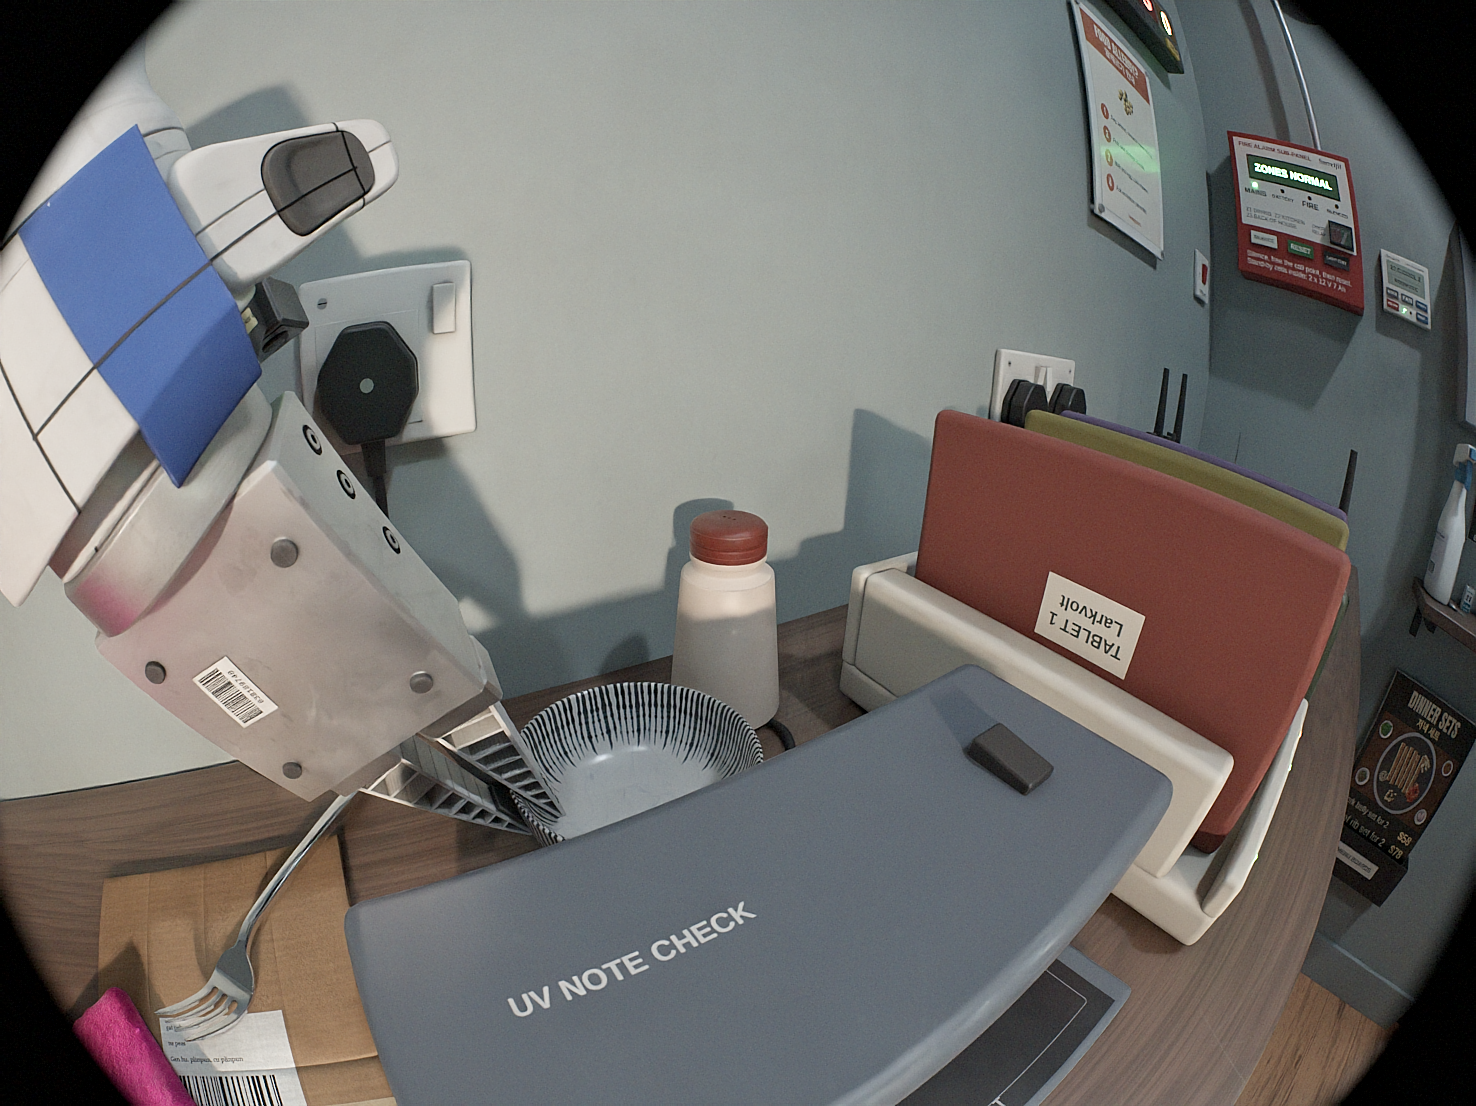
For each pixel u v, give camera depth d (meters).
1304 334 0.625
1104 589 0.217
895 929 0.102
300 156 0.072
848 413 0.402
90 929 0.099
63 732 0.163
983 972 0.090
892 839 0.125
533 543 0.317
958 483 0.276
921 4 0.288
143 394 0.050
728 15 0.240
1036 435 0.236
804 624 0.432
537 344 0.278
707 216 0.296
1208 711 0.179
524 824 0.223
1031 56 0.359
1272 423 0.745
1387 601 0.558
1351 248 0.416
